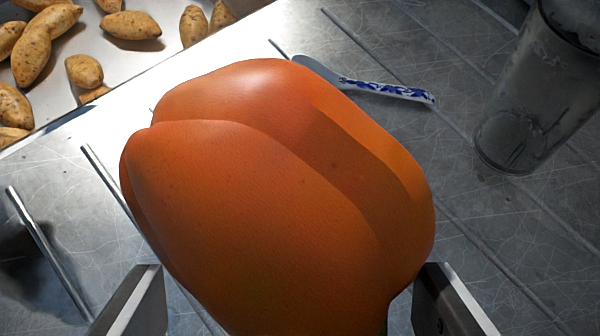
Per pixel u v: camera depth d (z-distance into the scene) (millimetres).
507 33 514
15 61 875
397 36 509
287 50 497
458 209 421
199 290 121
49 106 883
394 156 127
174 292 384
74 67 855
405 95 460
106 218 411
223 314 121
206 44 499
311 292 116
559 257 403
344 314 118
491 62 496
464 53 496
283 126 121
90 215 412
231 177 116
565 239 410
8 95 837
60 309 376
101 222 409
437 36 508
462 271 396
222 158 117
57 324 371
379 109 467
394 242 125
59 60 931
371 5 528
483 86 482
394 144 130
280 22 514
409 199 125
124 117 457
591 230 415
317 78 128
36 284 384
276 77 124
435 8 528
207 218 116
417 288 144
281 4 526
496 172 438
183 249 120
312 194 119
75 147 441
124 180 142
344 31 510
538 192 430
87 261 394
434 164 441
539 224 416
